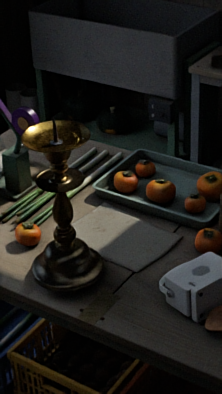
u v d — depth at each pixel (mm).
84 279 1802
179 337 1665
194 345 1641
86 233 2026
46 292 1821
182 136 3576
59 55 3574
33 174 2326
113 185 2242
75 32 3452
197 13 3530
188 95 3345
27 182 2219
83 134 1688
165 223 2063
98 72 3487
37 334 2286
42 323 2293
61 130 1720
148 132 3757
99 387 2298
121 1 3744
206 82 3117
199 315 1696
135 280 1849
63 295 1809
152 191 2116
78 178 1732
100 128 3733
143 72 3339
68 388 2269
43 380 2164
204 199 2082
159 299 1782
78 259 1799
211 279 1694
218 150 3918
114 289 1822
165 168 2320
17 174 2169
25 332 2300
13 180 2192
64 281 1794
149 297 1790
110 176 2244
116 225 2055
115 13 3800
